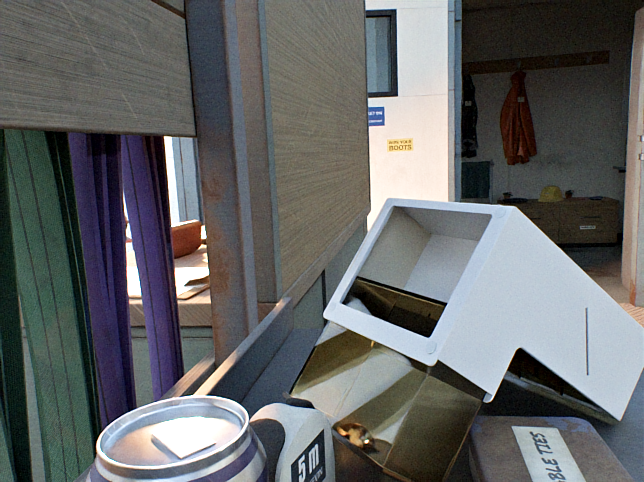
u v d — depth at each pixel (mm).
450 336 338
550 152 5660
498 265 352
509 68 5589
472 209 379
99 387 644
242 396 503
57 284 551
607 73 5463
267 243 848
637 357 438
